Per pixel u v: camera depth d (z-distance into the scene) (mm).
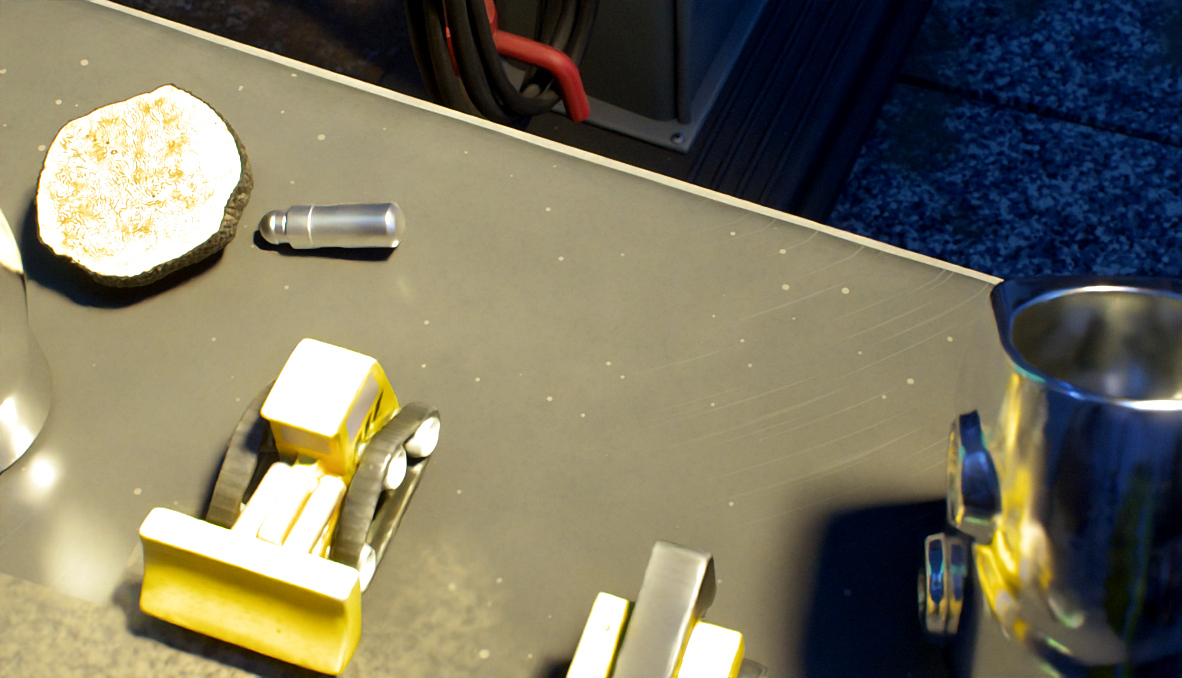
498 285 523
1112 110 1197
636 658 422
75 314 522
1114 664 386
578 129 1130
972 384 403
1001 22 1237
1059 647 387
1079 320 400
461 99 852
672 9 1047
